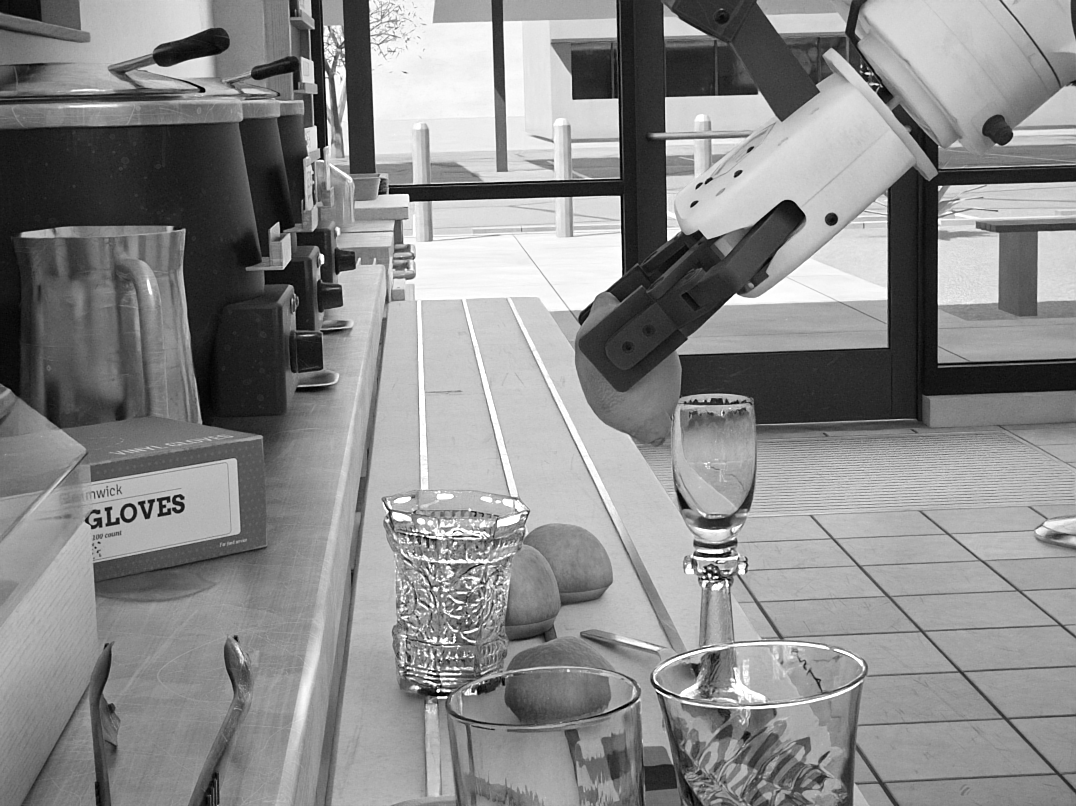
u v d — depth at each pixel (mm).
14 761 764
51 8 3897
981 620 4405
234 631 1031
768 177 862
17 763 770
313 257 2110
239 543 1209
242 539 1210
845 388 7022
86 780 808
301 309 2078
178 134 1559
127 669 966
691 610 1290
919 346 6984
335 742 1045
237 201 1623
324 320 2452
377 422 2083
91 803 781
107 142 1520
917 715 3751
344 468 1488
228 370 1602
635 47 6763
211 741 853
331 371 2024
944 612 4481
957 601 4574
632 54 6730
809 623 4419
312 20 3907
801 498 5779
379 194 5960
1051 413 6938
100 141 1517
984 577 4790
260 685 934
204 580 1142
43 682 827
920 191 6902
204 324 1580
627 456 1847
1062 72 870
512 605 1217
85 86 1538
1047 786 3351
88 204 1514
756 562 5006
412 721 1075
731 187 867
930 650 4182
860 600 4605
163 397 1307
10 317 1508
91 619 949
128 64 1586
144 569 1165
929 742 3593
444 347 2702
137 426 1261
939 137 884
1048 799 3290
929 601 4581
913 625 4379
